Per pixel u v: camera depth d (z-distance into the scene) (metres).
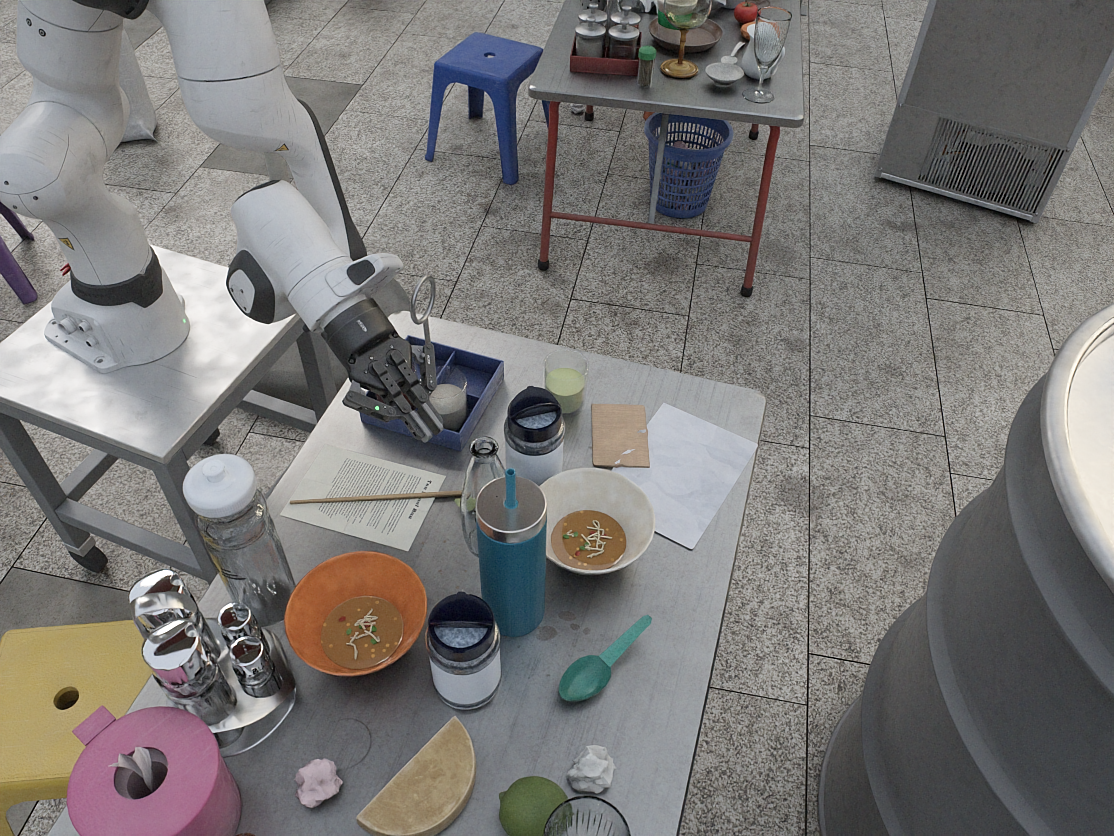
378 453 1.201
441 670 0.898
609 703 0.966
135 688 1.195
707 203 2.509
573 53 2.001
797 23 2.182
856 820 1.236
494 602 0.972
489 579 0.943
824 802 1.390
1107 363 0.887
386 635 0.996
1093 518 0.719
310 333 1.466
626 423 1.244
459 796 0.867
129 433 1.226
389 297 2.066
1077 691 0.758
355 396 1.001
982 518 0.953
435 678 0.931
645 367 1.328
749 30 1.924
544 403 1.063
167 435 1.225
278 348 1.392
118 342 1.286
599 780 0.889
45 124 1.049
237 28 0.892
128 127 2.665
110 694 1.189
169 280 1.362
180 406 1.263
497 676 0.946
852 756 1.276
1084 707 0.754
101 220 1.149
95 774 0.782
